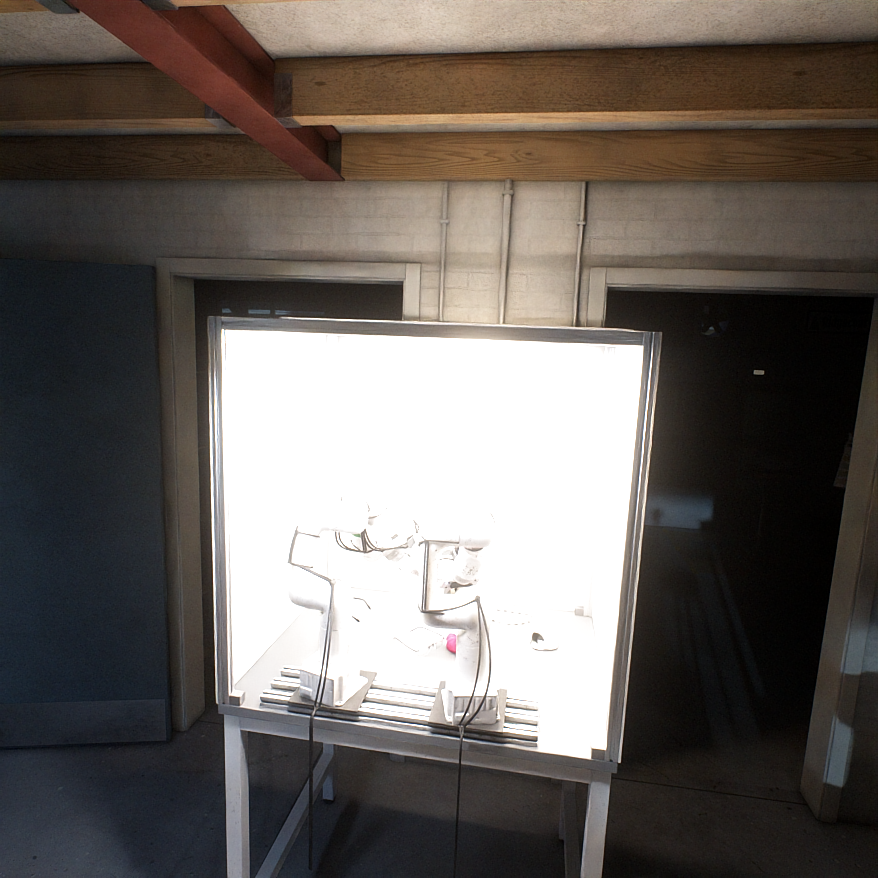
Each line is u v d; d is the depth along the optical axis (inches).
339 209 90.01
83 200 95.80
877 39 54.89
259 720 59.29
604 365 76.53
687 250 83.74
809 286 81.72
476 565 63.36
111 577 98.63
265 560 67.92
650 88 58.45
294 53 62.16
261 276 93.21
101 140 90.96
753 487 239.59
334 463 85.55
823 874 83.50
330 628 53.47
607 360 76.35
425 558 54.69
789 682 132.30
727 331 243.80
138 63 65.51
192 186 92.81
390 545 68.18
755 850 87.08
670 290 88.15
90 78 66.55
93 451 95.04
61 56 65.00
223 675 59.06
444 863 82.82
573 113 59.98
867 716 89.90
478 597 55.84
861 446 87.53
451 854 84.32
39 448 94.04
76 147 91.72
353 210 89.73
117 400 94.19
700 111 58.22
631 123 77.65
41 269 89.89
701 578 191.18
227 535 56.72
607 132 80.40
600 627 72.02
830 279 81.21
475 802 94.05
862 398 88.06
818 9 50.53
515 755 54.73
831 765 91.37
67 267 90.25
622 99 58.97
